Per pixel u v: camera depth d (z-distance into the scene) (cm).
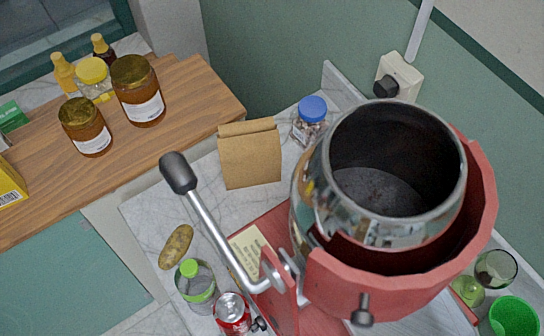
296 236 59.1
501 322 90.7
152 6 156.9
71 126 95.1
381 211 67.3
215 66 190.1
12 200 98.8
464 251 49.3
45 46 175.0
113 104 112.5
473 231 52.5
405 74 85.7
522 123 71.9
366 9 89.8
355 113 54.7
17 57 172.5
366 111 55.5
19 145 107.2
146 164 104.6
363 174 70.2
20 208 99.7
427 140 59.6
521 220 83.3
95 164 104.7
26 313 123.0
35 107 161.7
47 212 99.2
